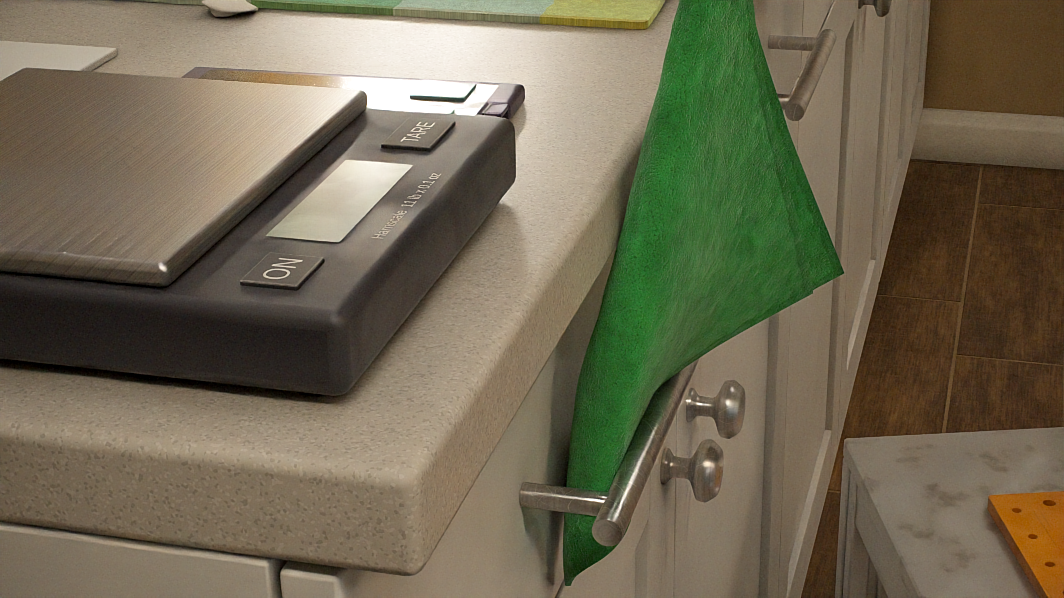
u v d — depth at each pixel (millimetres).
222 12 899
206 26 890
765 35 1233
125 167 596
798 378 1721
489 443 553
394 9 899
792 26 1369
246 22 895
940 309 2745
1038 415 2432
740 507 1397
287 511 500
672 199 695
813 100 1555
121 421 516
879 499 1320
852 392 2503
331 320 509
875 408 2459
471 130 648
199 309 518
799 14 1404
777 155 741
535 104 770
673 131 689
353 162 619
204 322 518
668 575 1050
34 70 697
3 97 667
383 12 902
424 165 616
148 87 675
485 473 646
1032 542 1245
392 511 490
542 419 721
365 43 858
